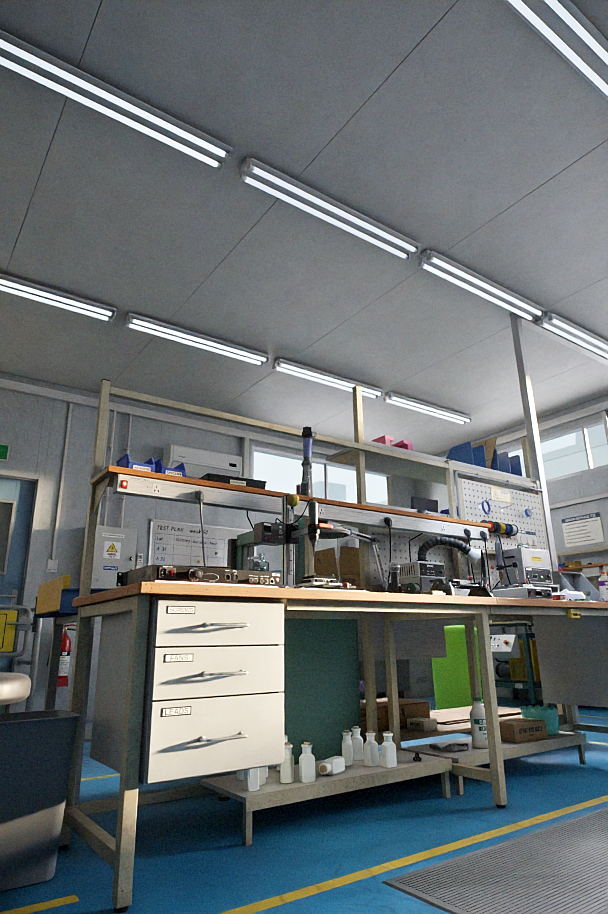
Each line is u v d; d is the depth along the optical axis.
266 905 1.419
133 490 2.067
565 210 3.399
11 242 3.586
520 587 2.680
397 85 2.614
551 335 4.715
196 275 3.946
